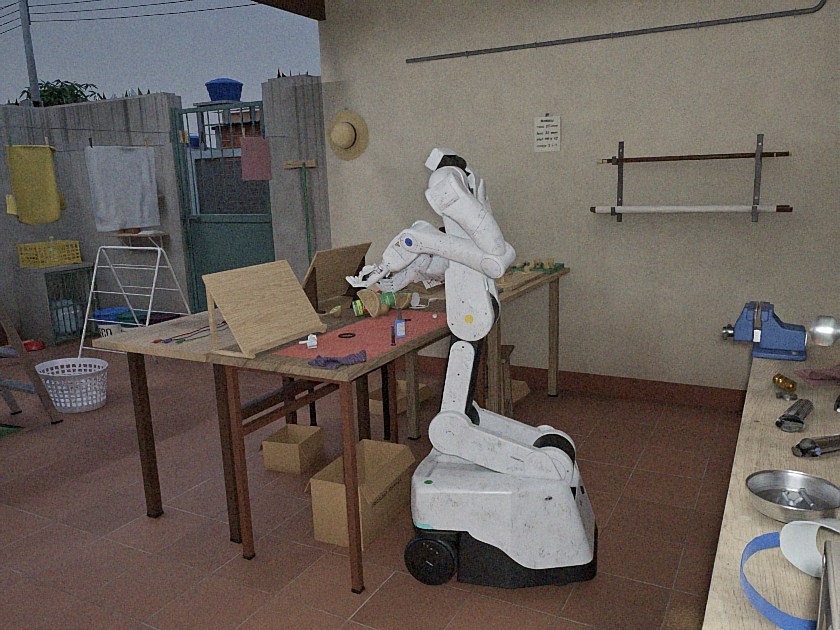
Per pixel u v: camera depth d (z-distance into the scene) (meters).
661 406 3.969
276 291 2.523
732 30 3.494
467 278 2.197
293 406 2.673
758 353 1.784
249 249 5.404
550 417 3.851
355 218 4.815
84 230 6.247
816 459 1.164
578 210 4.053
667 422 3.716
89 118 5.919
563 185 4.066
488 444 2.296
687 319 3.880
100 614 2.216
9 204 4.477
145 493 2.839
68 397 4.168
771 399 1.468
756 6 3.424
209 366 5.164
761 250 3.630
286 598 2.268
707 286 3.794
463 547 2.209
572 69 3.909
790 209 3.423
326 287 3.180
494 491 2.184
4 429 3.851
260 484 3.127
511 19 4.019
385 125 4.555
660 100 3.721
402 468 2.755
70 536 2.719
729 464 3.169
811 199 3.476
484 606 2.190
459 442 2.323
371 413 4.012
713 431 3.568
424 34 4.296
